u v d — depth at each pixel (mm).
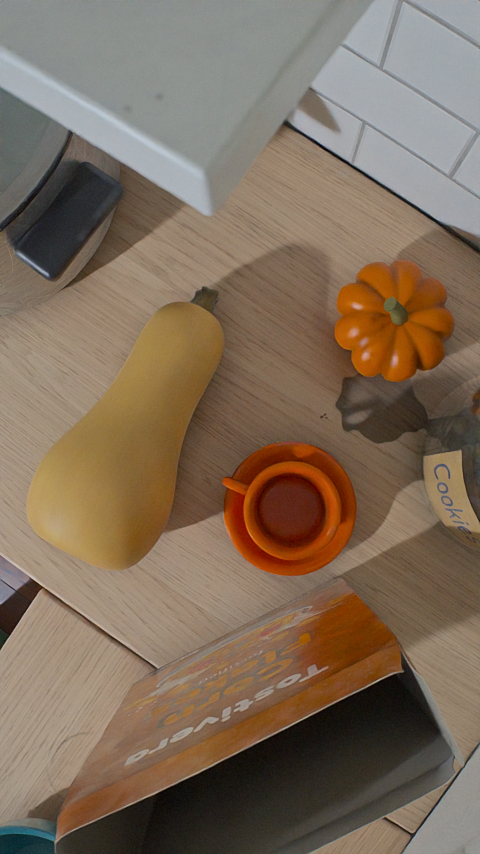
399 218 631
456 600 610
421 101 482
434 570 612
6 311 592
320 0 135
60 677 609
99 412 551
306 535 599
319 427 620
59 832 325
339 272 628
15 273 523
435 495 564
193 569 614
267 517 604
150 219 633
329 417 621
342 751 426
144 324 627
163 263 630
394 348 576
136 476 531
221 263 630
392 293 576
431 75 449
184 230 632
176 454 567
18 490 619
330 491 551
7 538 617
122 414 544
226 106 133
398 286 576
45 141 447
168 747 364
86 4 135
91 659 610
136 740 407
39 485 535
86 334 627
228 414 622
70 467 525
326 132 610
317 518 602
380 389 621
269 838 359
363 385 622
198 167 133
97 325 627
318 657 393
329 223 631
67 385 624
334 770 405
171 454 559
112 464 526
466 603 610
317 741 463
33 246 479
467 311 625
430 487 574
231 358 625
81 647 610
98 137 147
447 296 626
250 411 622
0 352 627
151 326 573
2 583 1518
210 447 620
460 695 605
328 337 625
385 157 586
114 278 630
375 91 506
